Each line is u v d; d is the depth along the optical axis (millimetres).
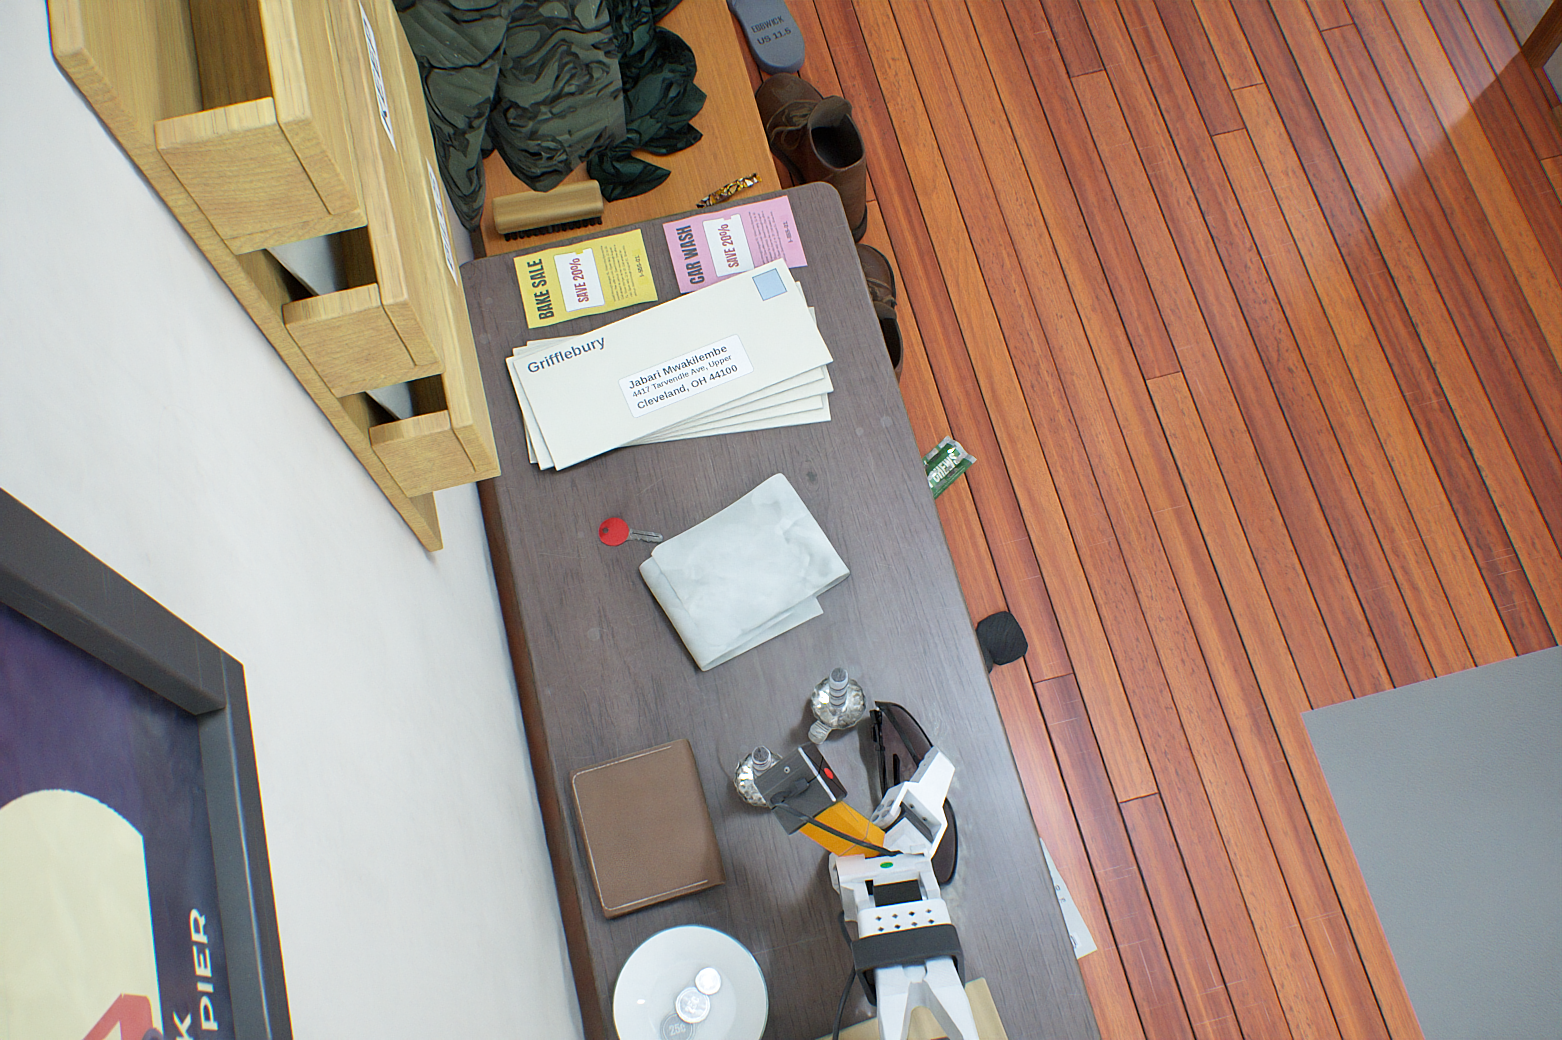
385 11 873
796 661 1142
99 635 364
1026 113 2253
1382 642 1964
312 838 547
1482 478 2043
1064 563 2007
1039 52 2290
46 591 334
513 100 1133
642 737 1124
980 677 1136
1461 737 1918
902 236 2183
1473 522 2019
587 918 1079
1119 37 2298
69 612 347
